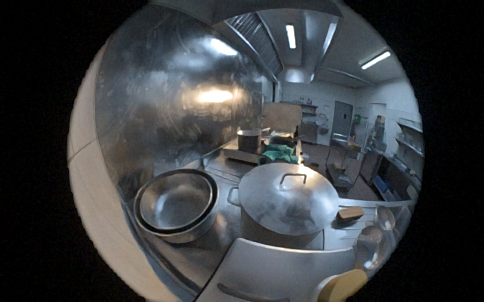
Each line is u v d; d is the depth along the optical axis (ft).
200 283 0.434
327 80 10.265
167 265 0.465
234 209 1.430
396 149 2.563
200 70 1.820
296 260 0.201
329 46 1.552
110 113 0.574
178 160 1.895
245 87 3.809
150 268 0.234
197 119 2.165
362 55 2.191
